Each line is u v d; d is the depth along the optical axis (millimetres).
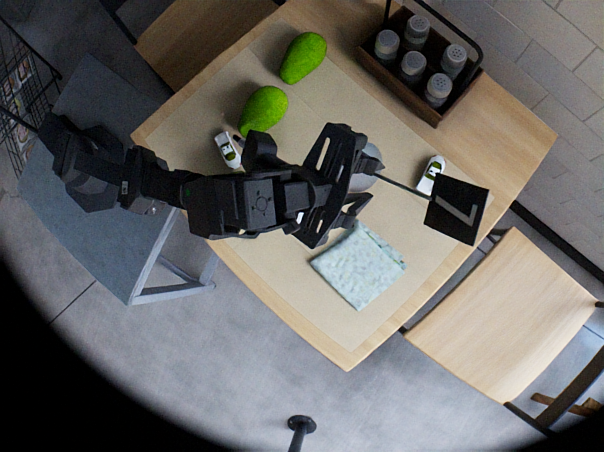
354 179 484
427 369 1010
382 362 1024
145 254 629
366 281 561
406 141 692
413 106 707
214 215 323
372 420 880
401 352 1048
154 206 497
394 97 732
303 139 682
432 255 592
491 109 730
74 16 1622
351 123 702
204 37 1095
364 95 730
